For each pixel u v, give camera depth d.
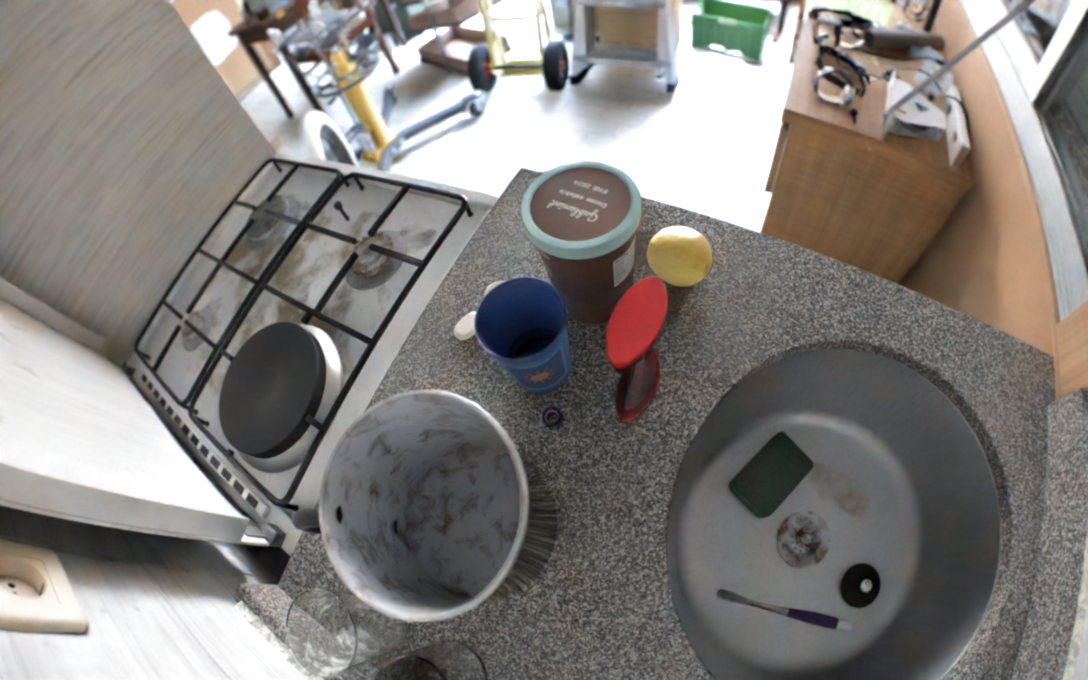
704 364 0.436
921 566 0.436
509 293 0.392
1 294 0.318
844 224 0.936
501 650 0.339
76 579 0.173
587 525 0.382
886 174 0.764
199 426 0.471
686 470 0.467
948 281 0.757
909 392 0.446
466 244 0.570
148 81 0.466
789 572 0.488
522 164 1.845
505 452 0.416
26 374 0.261
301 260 0.623
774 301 0.457
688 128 1.845
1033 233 0.468
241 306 0.552
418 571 0.355
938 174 0.687
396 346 0.532
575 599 0.354
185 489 0.360
